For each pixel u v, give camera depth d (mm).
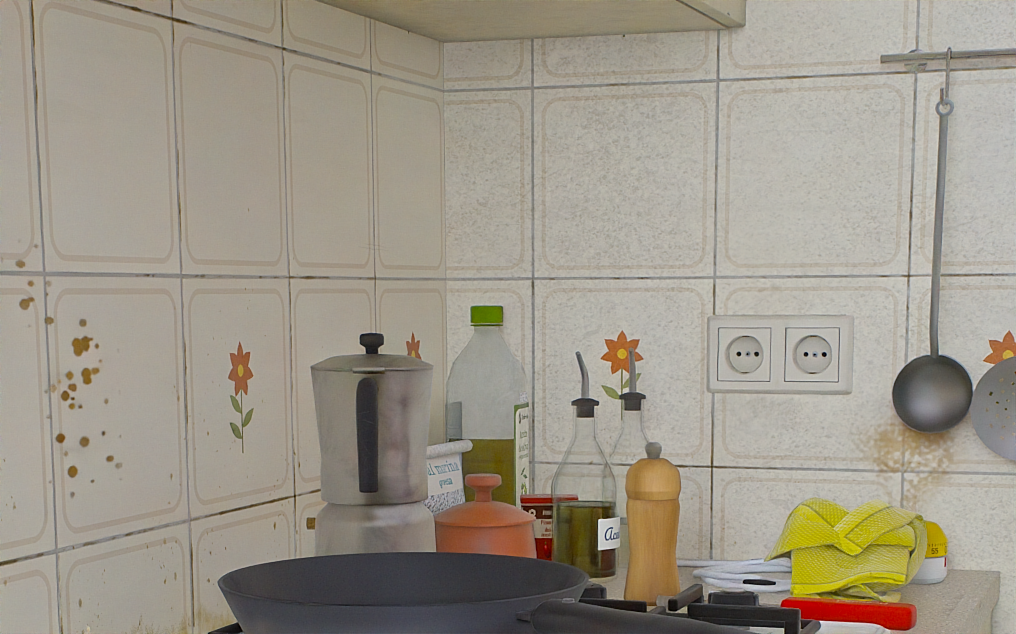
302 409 1818
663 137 2053
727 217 2044
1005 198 1955
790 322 2031
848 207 2004
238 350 1691
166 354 1573
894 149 1981
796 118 2007
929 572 1918
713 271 2057
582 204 2091
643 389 2100
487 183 2120
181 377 1598
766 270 2040
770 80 2009
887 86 1974
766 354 2044
